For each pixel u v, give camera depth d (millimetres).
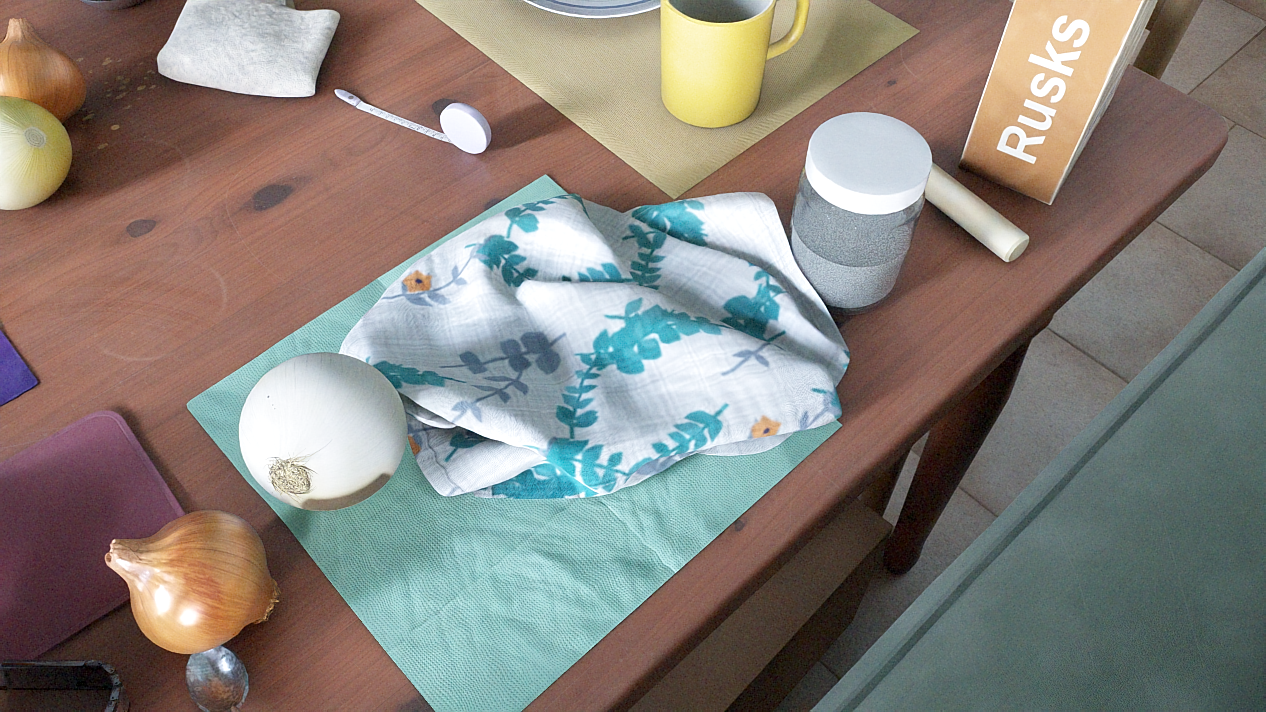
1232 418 580
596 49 833
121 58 825
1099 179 756
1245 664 498
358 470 541
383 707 526
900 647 514
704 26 704
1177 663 496
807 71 820
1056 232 724
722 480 604
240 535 519
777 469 609
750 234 695
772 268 688
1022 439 1514
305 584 565
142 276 692
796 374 618
